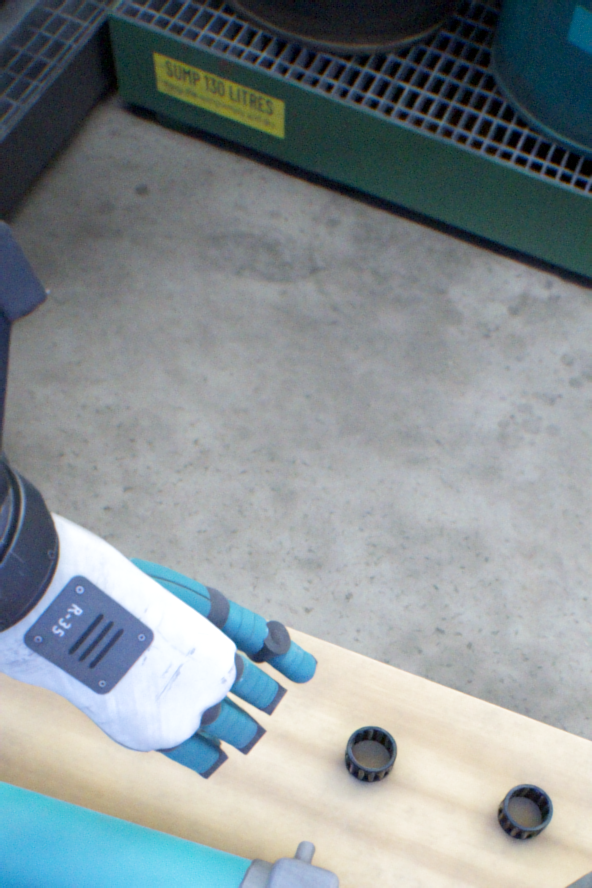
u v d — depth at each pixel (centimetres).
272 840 51.1
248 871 44.5
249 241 194.3
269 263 192.8
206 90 192.5
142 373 177.1
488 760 55.0
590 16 169.3
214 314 185.4
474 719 55.9
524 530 176.8
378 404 183.1
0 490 28.2
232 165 202.3
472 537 174.3
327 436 178.1
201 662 36.9
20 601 30.9
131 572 34.7
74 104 192.1
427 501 175.9
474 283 199.9
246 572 163.9
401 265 198.5
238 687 39.5
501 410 187.4
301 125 192.5
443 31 199.7
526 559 174.3
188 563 162.8
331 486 173.8
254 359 182.6
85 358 176.4
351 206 203.0
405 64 193.8
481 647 165.4
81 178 194.0
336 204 202.6
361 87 192.1
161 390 176.3
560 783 55.1
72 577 32.6
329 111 188.0
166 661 36.0
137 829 45.3
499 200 192.8
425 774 54.0
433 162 190.3
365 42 190.0
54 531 31.7
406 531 172.5
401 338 190.6
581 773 55.6
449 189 194.3
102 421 171.5
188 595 37.3
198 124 199.9
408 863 51.8
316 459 175.7
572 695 164.5
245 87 189.3
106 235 189.0
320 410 180.3
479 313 196.7
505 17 186.6
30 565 30.2
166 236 191.4
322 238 198.1
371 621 164.0
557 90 182.7
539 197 189.5
